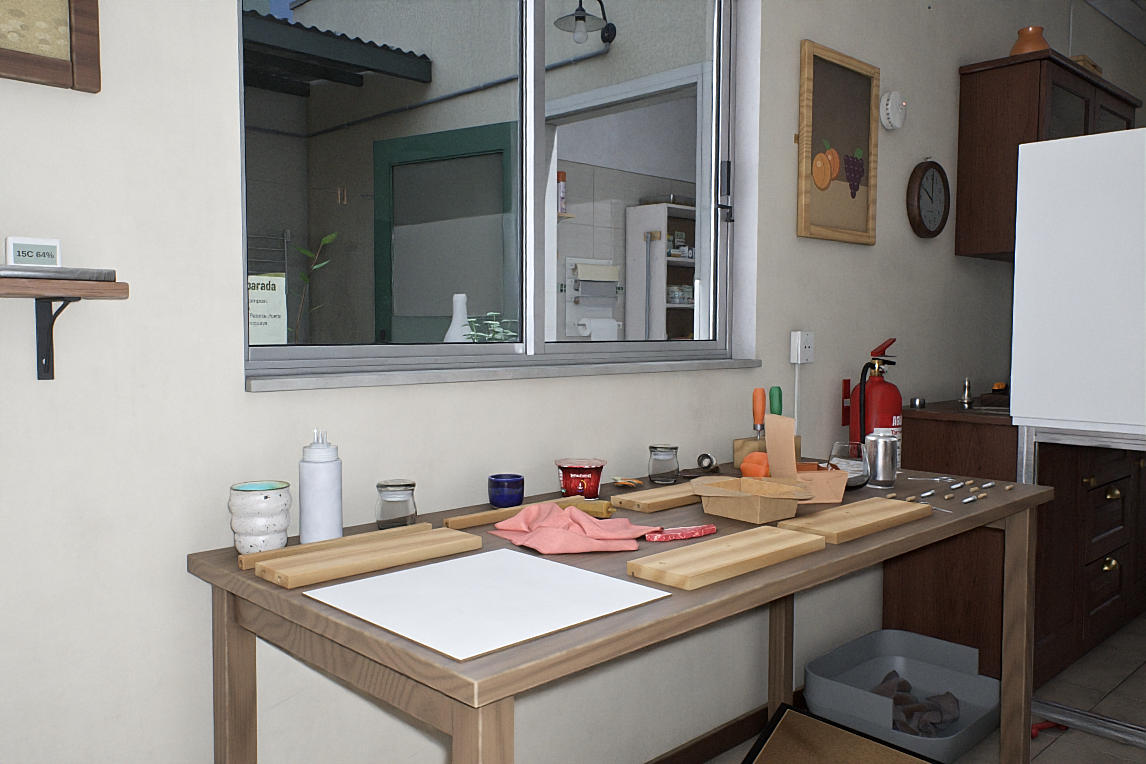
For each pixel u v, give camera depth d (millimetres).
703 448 2305
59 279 1147
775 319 2502
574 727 2024
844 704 2445
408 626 1057
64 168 1273
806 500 1812
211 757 1455
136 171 1338
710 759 2367
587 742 2054
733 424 2389
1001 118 3135
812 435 2659
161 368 1375
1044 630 2785
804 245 2587
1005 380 3639
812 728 2090
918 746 2314
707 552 1346
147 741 1385
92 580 1321
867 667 2841
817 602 2719
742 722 2460
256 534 1361
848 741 2026
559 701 1988
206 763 1450
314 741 1580
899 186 2960
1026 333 2177
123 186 1326
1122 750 2448
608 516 1660
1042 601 2758
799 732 2069
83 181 1290
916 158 3032
